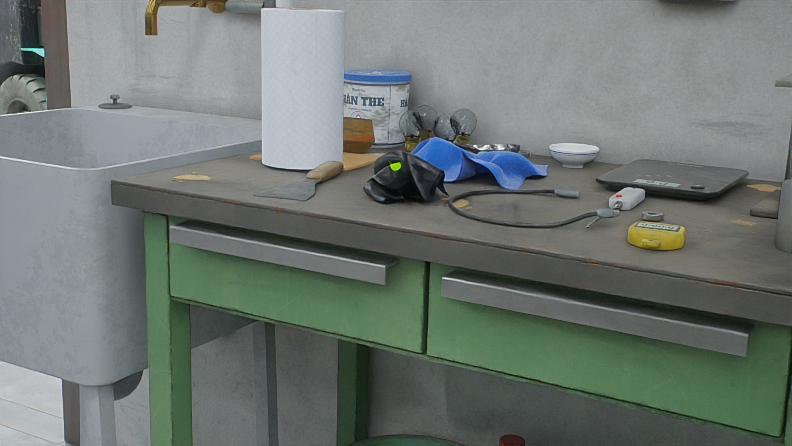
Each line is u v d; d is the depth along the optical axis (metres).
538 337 1.146
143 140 1.999
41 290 1.524
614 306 1.065
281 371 2.110
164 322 1.450
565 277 1.084
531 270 1.103
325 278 1.285
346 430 1.965
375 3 1.830
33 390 2.818
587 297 1.093
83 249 1.459
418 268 1.210
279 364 2.109
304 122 1.483
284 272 1.317
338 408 1.965
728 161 1.564
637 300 1.077
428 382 1.926
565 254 1.080
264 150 1.526
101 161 2.066
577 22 1.644
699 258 1.075
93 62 2.218
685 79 1.574
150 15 1.848
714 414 1.058
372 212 1.250
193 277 1.402
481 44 1.738
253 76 2.002
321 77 1.476
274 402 1.936
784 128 1.514
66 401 2.479
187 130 1.938
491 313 1.171
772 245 1.140
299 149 1.492
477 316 1.181
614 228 1.201
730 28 1.526
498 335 1.172
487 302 1.132
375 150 1.720
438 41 1.779
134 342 1.564
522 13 1.690
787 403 1.122
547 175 1.532
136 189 1.387
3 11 5.973
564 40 1.661
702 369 1.055
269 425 1.930
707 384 1.056
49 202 1.465
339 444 1.980
